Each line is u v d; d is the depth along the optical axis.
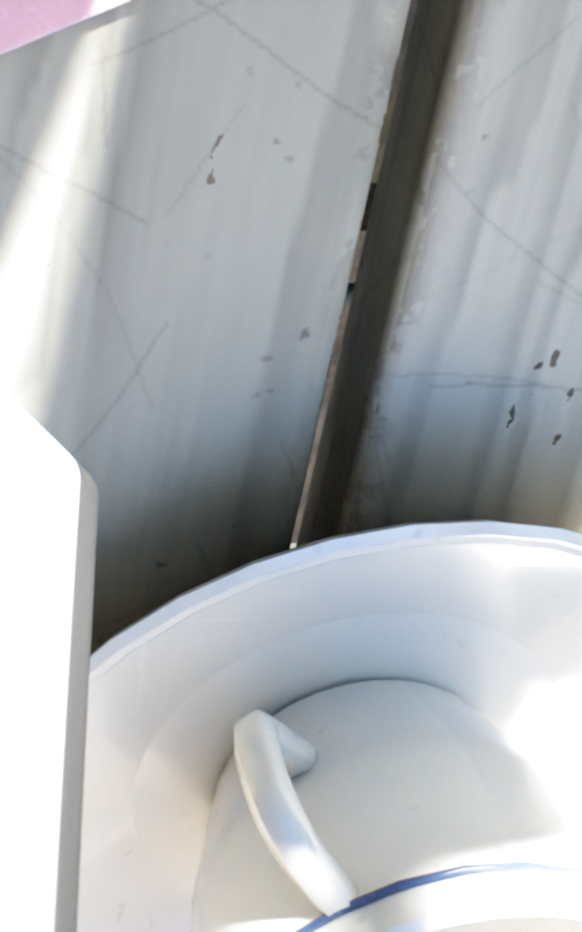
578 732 0.333
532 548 0.290
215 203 0.262
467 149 0.266
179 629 0.286
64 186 0.255
